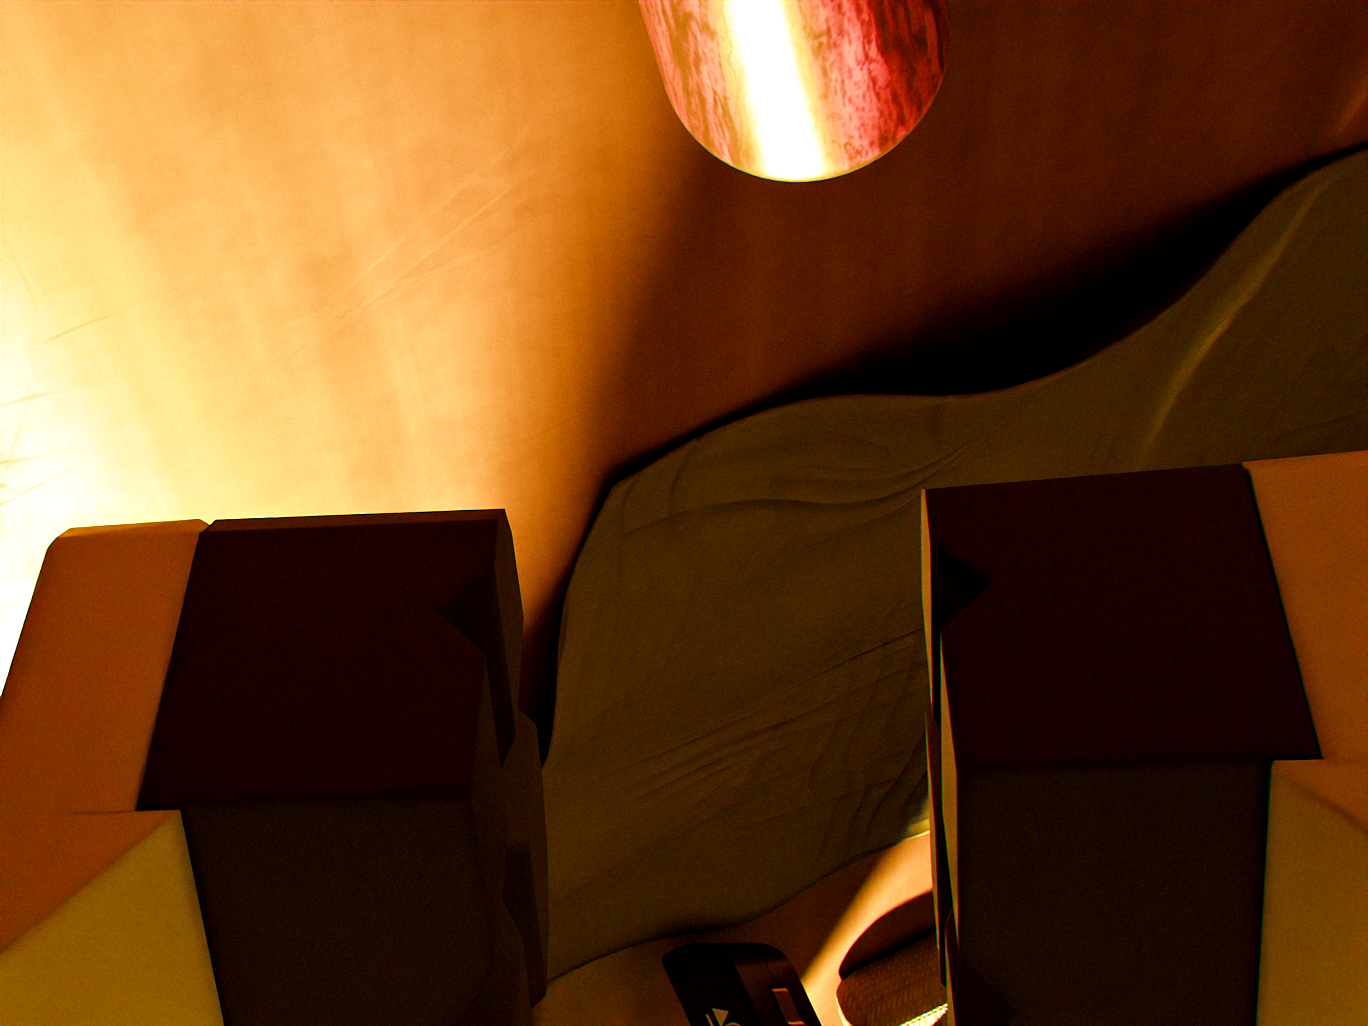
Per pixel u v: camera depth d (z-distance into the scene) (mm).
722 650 338
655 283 267
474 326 262
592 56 233
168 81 215
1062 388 313
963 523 91
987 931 85
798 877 425
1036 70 261
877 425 298
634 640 323
